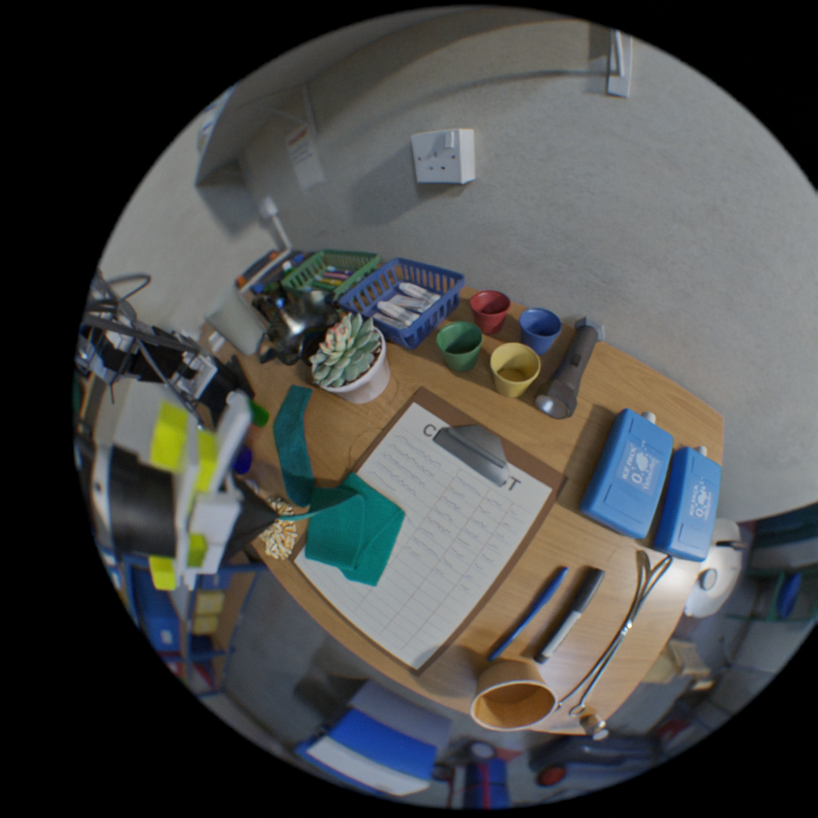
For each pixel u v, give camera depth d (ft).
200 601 1.302
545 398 0.996
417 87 0.377
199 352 0.761
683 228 0.526
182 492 0.168
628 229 0.689
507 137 0.569
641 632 0.553
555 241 0.934
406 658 0.561
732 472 1.240
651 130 0.270
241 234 1.610
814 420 0.401
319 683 1.725
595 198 0.657
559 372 0.958
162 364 0.446
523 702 0.431
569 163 0.575
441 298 1.087
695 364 0.954
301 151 0.782
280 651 1.925
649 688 1.459
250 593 2.275
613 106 0.259
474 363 1.097
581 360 0.991
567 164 0.583
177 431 0.184
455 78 0.321
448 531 0.806
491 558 0.759
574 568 0.733
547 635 0.613
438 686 0.504
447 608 0.672
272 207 1.427
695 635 1.852
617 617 0.612
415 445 0.957
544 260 1.057
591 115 0.340
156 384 1.208
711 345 0.809
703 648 1.576
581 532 0.794
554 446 0.954
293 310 1.099
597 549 0.758
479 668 0.554
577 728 0.307
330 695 1.606
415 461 0.927
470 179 0.795
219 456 0.248
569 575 0.722
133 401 0.815
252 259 1.999
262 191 1.254
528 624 0.642
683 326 0.860
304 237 1.794
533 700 0.423
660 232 0.609
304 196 1.246
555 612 0.657
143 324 0.251
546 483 0.879
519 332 1.232
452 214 1.056
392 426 0.999
